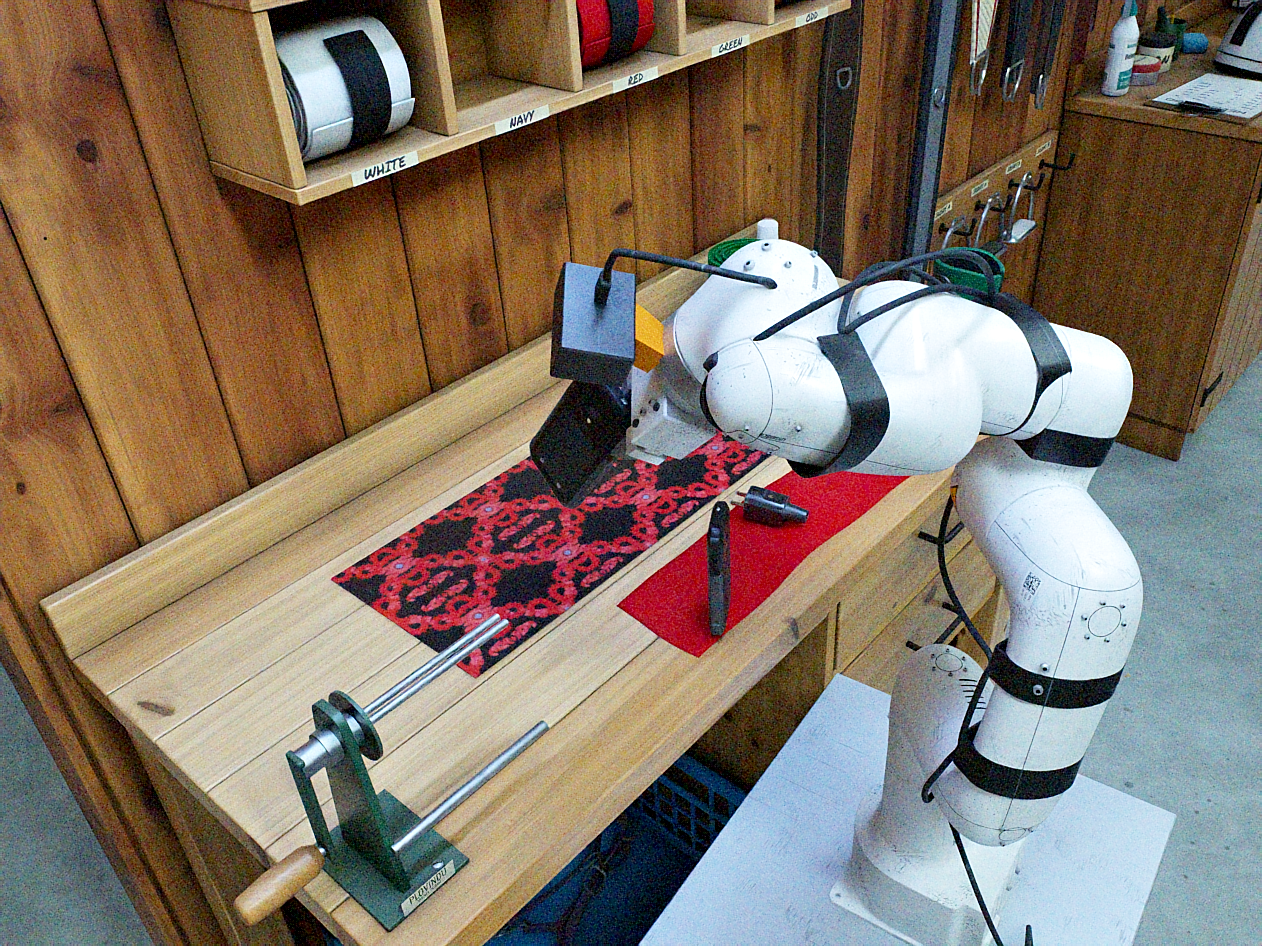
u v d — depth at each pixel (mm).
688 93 1522
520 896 865
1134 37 2432
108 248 988
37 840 1972
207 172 1034
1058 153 2608
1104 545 663
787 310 610
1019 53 2133
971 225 2181
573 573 1151
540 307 1444
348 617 1113
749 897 1009
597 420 768
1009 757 722
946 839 919
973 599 1635
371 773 944
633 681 1020
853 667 1353
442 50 1011
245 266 1098
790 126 1737
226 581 1170
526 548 1190
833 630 1269
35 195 926
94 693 1074
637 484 1280
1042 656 675
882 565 1309
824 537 1183
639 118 1463
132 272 1012
